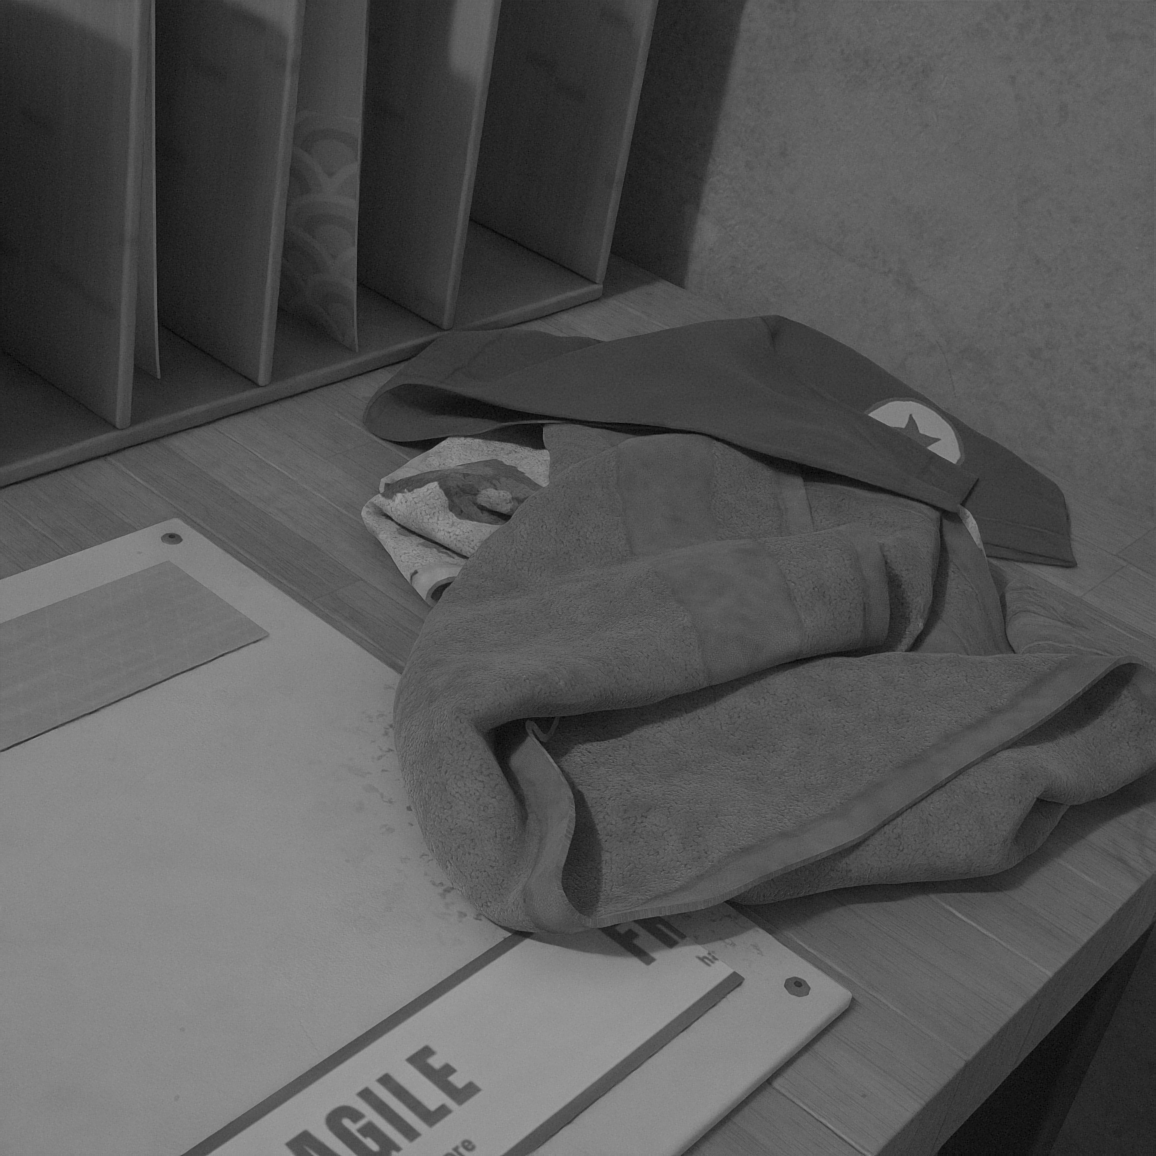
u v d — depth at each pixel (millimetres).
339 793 480
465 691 473
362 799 479
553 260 809
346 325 698
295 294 709
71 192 591
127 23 545
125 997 407
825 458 606
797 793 488
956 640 569
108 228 584
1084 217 711
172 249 669
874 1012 454
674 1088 413
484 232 826
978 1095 475
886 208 768
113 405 613
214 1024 405
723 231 828
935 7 725
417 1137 387
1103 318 719
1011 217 731
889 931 480
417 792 466
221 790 473
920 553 572
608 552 566
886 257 775
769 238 812
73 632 518
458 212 703
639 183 851
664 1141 399
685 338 689
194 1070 393
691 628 514
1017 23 705
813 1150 412
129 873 441
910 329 779
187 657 517
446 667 496
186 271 668
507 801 458
